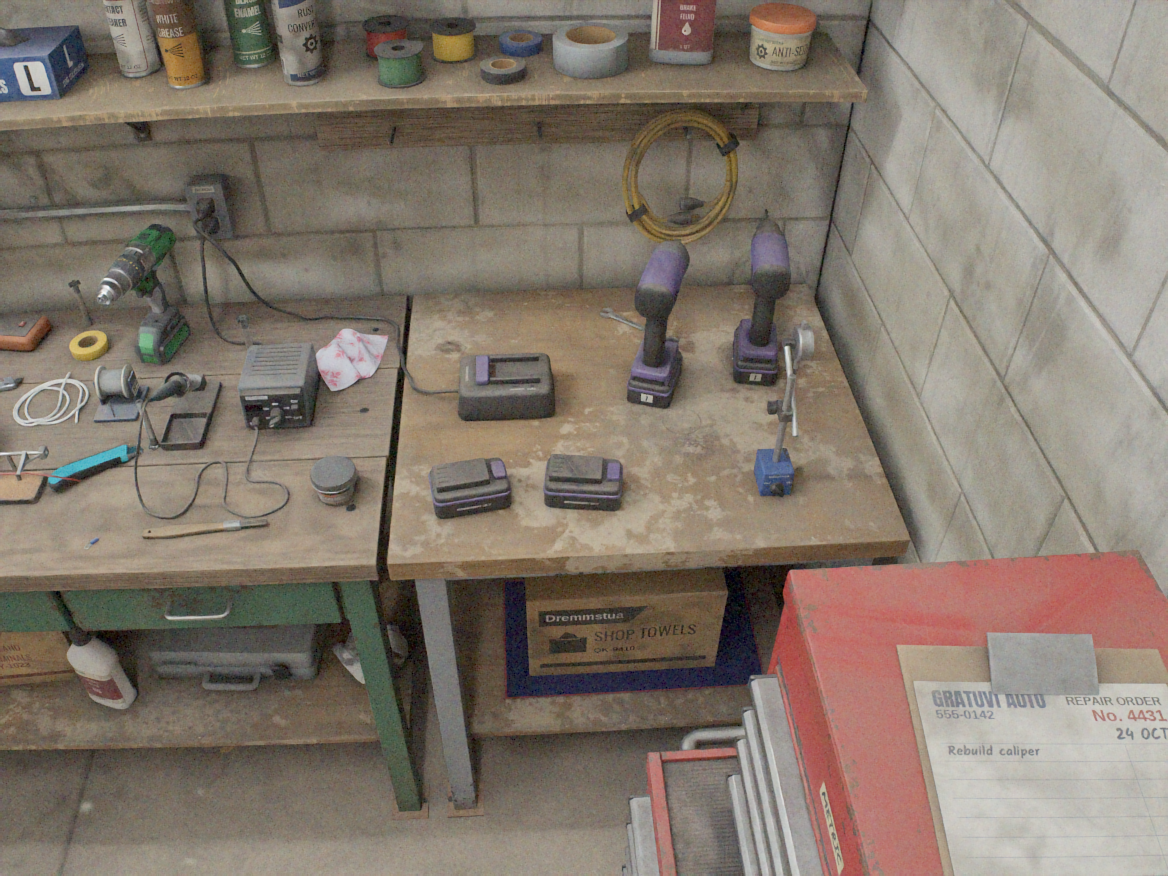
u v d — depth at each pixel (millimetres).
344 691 2087
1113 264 1020
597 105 1759
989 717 764
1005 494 1289
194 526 1528
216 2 1602
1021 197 1209
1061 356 1135
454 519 1561
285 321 1935
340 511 1569
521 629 2211
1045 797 714
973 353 1369
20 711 2025
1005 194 1257
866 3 1680
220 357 1851
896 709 776
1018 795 715
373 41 1575
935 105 1455
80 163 1774
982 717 764
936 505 1517
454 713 1858
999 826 698
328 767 2191
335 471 1562
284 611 1605
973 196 1342
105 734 1994
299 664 2063
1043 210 1158
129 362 1838
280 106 1480
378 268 1987
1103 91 1020
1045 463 1186
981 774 728
